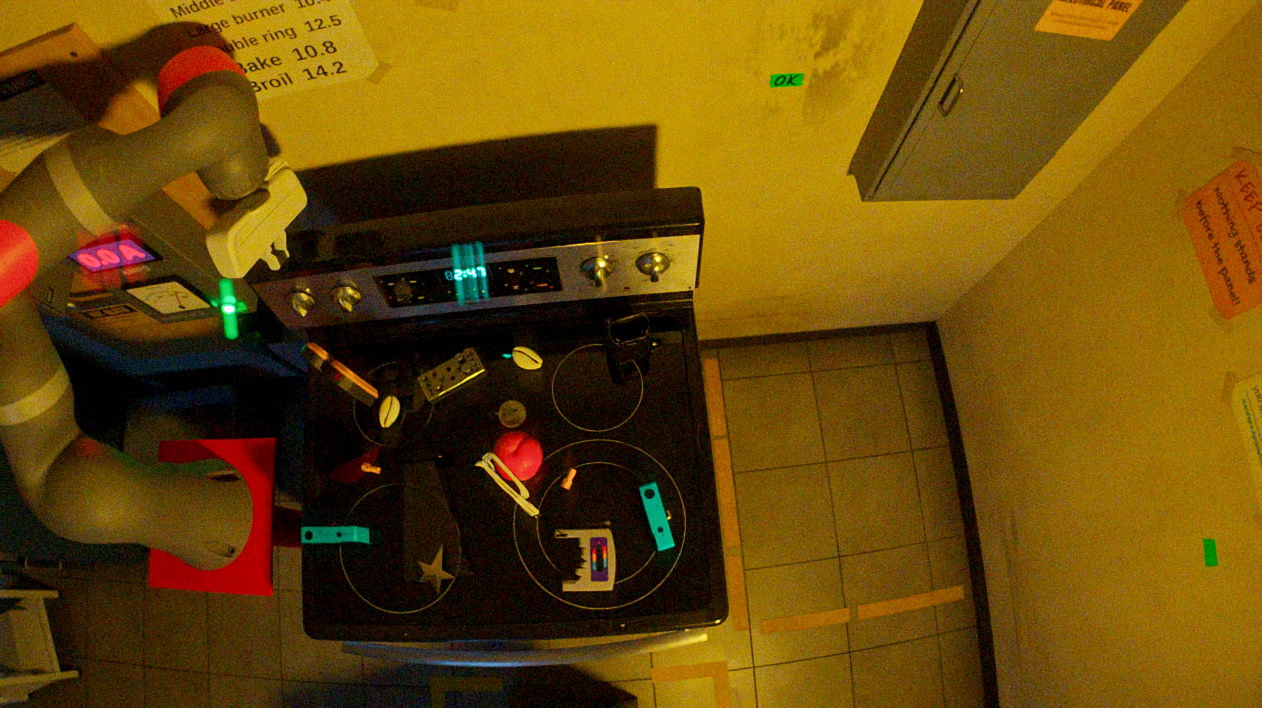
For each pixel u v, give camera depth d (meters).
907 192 1.126
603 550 1.011
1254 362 0.834
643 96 0.996
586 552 1.011
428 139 1.045
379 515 1.058
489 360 1.146
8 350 0.631
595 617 0.995
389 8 0.759
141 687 1.865
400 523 1.053
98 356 1.784
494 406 1.117
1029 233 1.525
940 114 0.898
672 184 1.255
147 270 1.107
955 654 1.861
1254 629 0.809
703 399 1.110
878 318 2.089
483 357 1.148
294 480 2.130
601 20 0.830
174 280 1.141
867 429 2.134
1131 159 1.094
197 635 1.939
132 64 0.742
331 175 1.100
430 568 1.000
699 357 1.137
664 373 1.128
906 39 0.875
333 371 0.999
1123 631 1.176
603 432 1.097
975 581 1.910
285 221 0.871
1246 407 0.855
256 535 1.142
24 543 1.420
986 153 0.999
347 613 1.001
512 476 1.003
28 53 0.645
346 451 1.097
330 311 1.038
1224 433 0.909
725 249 1.541
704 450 1.080
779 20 0.844
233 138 0.675
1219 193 0.873
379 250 0.925
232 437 1.880
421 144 1.055
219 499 1.079
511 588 1.014
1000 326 1.727
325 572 1.025
